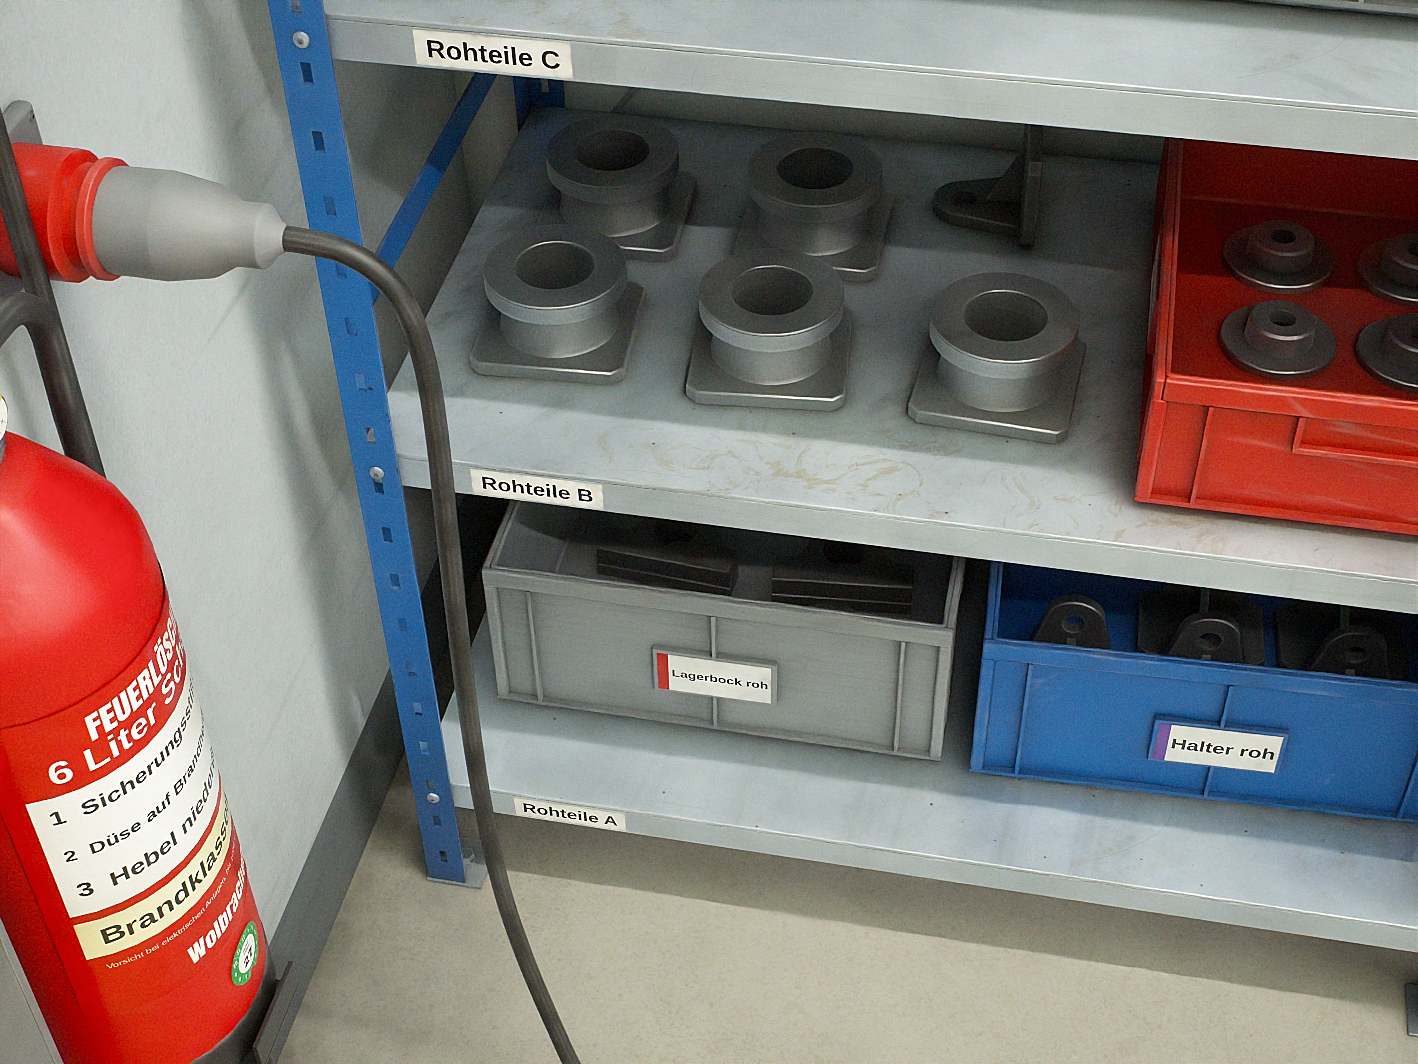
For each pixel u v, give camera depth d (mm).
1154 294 1493
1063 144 1761
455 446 1485
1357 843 1680
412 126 1740
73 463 948
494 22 1222
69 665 909
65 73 1137
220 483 1426
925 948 1776
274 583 1554
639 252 1648
